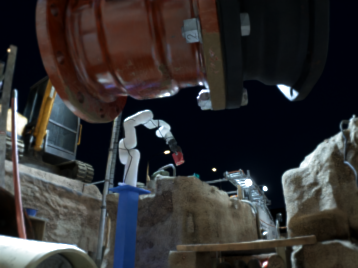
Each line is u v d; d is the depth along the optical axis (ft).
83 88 1.574
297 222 4.278
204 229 5.235
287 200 4.351
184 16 1.276
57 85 1.365
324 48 1.111
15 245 1.804
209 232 5.235
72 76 1.448
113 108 2.034
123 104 2.261
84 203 12.771
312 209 3.857
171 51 1.390
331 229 3.975
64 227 10.966
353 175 3.478
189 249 4.330
